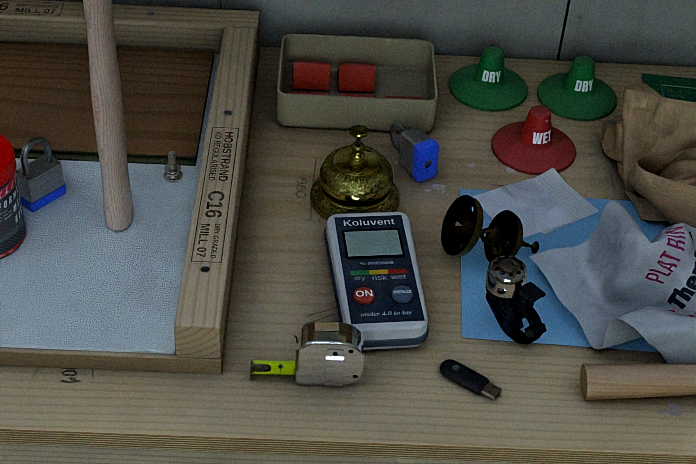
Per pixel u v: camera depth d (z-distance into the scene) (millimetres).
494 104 1334
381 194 1171
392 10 1393
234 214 1100
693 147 1228
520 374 1042
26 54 1320
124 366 1018
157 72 1307
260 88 1344
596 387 1007
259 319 1075
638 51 1427
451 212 1139
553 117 1331
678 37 1414
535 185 1236
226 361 1036
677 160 1221
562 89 1351
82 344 1014
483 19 1400
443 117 1320
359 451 983
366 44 1356
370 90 1337
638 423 1007
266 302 1092
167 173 1179
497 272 1034
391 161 1257
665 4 1385
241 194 1184
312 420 992
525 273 1037
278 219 1179
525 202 1214
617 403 1022
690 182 1183
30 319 1033
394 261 1095
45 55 1320
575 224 1194
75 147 1201
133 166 1196
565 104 1337
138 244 1111
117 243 1110
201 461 1035
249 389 1013
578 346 1070
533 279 1131
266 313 1081
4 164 1036
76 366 1019
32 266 1082
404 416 1000
